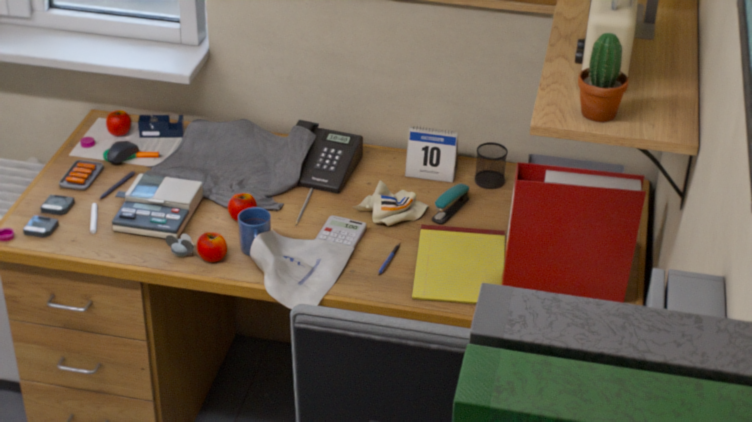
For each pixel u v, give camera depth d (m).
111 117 3.427
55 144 3.691
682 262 2.234
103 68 3.311
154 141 3.445
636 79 2.387
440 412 2.657
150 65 3.307
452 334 2.547
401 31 3.248
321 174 3.269
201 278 2.933
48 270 3.043
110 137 3.457
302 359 2.644
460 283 2.925
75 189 3.233
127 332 3.103
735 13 1.903
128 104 3.557
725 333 1.038
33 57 3.339
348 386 2.666
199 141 3.403
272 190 3.217
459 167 3.366
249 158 3.373
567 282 2.859
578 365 1.000
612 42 2.174
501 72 3.253
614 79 2.213
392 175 3.326
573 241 2.794
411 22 3.228
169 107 3.533
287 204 3.200
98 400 3.262
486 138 3.372
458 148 3.408
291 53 3.353
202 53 3.371
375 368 2.614
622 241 2.783
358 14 3.247
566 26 2.574
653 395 0.973
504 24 3.176
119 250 3.018
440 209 3.121
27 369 3.253
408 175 3.319
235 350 3.843
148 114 3.561
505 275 2.862
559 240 2.795
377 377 2.630
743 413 0.958
